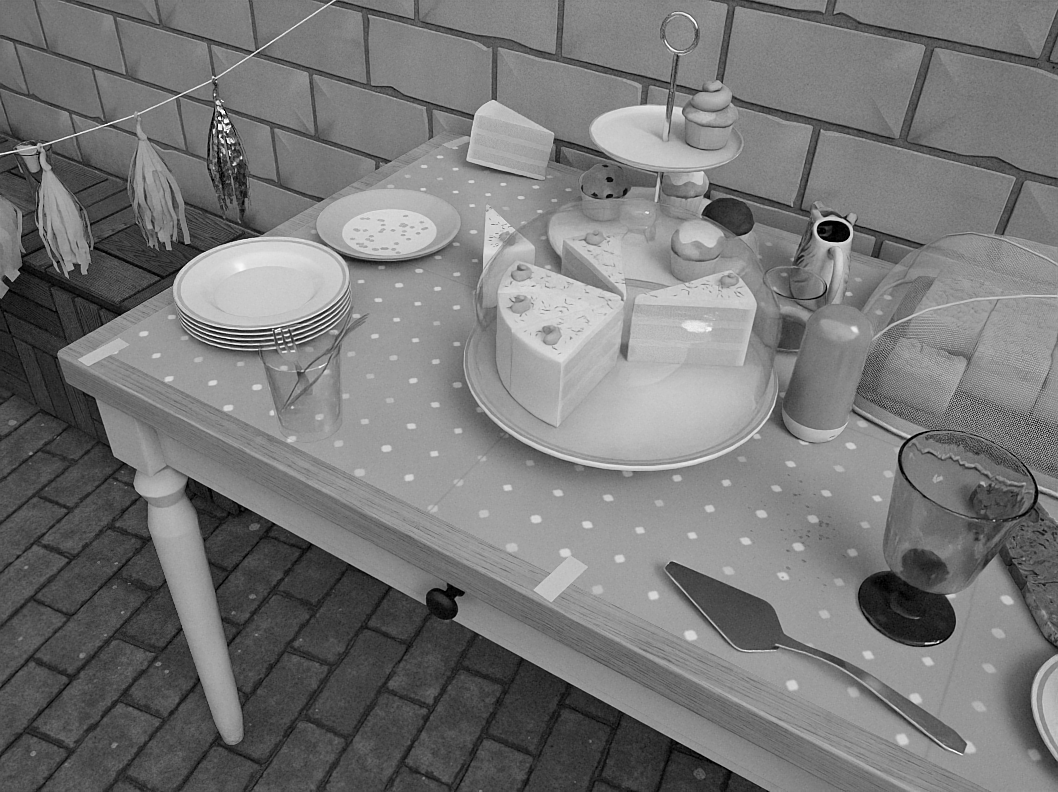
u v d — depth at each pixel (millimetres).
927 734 680
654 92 1303
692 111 1086
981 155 1123
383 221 1222
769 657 733
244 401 950
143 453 1055
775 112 1231
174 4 1710
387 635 1653
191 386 965
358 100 1597
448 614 868
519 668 1608
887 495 880
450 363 1012
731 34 1205
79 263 1602
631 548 816
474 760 1473
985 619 771
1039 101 1061
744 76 1225
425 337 1048
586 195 1223
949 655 741
